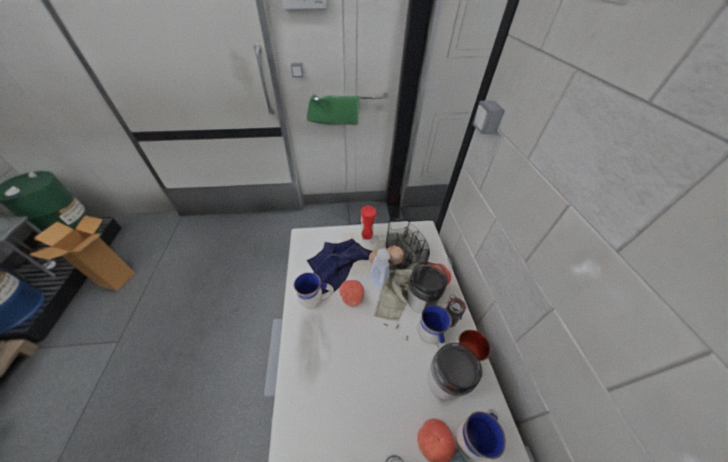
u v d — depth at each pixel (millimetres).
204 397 1454
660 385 417
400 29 1615
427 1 1469
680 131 376
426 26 1550
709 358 359
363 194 2507
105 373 1531
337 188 2434
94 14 1381
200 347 1633
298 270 977
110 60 1527
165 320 1748
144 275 1982
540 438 687
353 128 2038
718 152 340
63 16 1376
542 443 681
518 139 702
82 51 1486
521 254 718
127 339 1662
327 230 1115
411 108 1887
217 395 1461
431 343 783
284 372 745
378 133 2085
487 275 889
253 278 1972
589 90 503
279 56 1660
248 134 1902
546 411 663
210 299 1853
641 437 449
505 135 760
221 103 1744
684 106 370
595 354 523
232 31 1481
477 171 912
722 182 338
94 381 1503
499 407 693
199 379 1514
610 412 500
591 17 491
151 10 1389
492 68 788
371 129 2056
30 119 1794
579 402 565
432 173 2255
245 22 1458
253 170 2122
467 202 994
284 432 654
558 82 570
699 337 371
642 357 440
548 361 645
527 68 656
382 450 632
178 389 1479
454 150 2117
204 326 1723
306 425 663
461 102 1850
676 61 375
